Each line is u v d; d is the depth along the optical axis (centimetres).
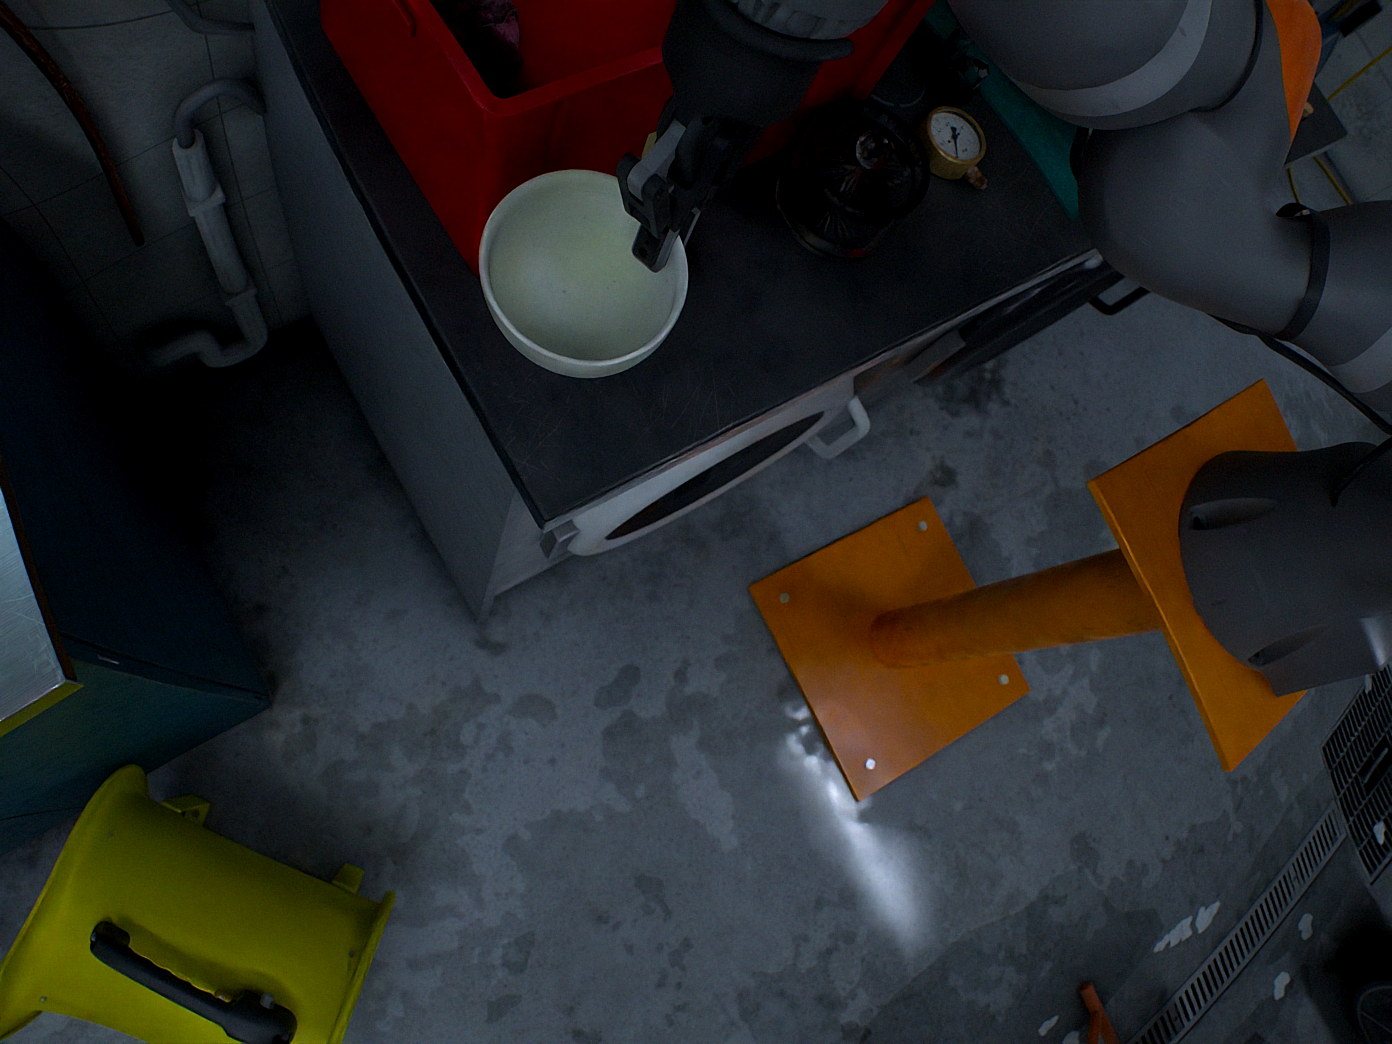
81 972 87.7
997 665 171.3
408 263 63.6
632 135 57.1
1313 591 74.8
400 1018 130.7
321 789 135.1
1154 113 43.0
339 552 143.5
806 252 73.4
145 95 80.5
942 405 182.5
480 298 64.6
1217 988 172.9
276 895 102.7
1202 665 84.4
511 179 53.5
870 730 161.1
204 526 138.4
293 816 133.1
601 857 144.5
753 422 69.4
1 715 49.2
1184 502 87.5
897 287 75.2
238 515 140.3
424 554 147.1
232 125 95.8
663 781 149.9
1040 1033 158.5
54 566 59.6
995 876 163.0
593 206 52.7
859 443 175.1
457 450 80.4
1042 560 181.0
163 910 92.8
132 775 108.8
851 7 34.4
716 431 67.6
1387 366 52.6
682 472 95.5
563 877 142.2
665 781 150.0
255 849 130.4
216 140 96.4
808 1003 148.5
